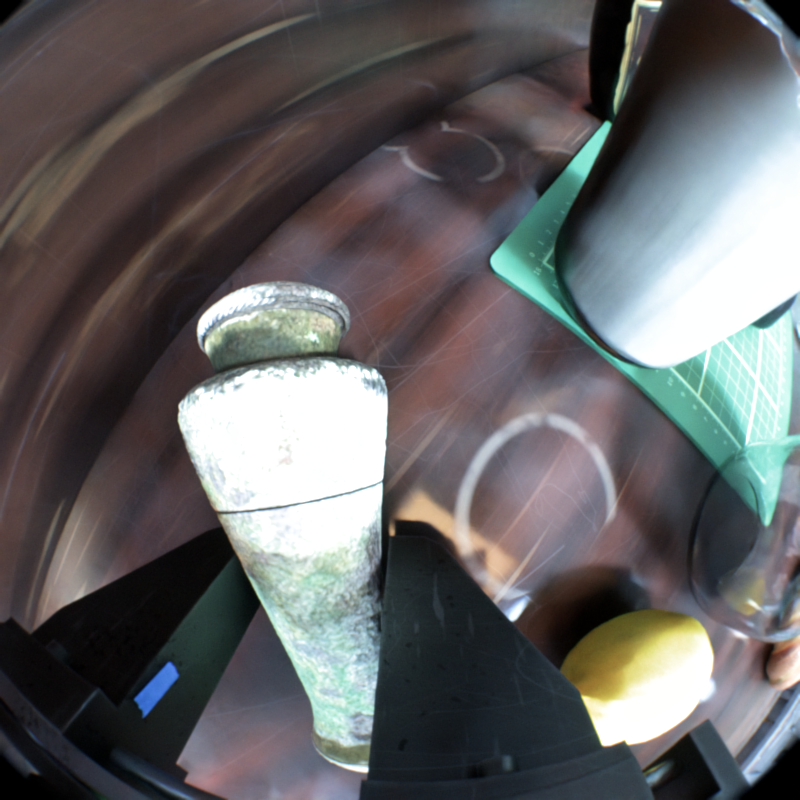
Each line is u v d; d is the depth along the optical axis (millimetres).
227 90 72
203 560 72
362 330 128
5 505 67
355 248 139
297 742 82
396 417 119
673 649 52
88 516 111
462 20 110
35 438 79
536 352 123
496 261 131
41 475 86
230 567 73
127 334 106
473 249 137
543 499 108
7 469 67
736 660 68
